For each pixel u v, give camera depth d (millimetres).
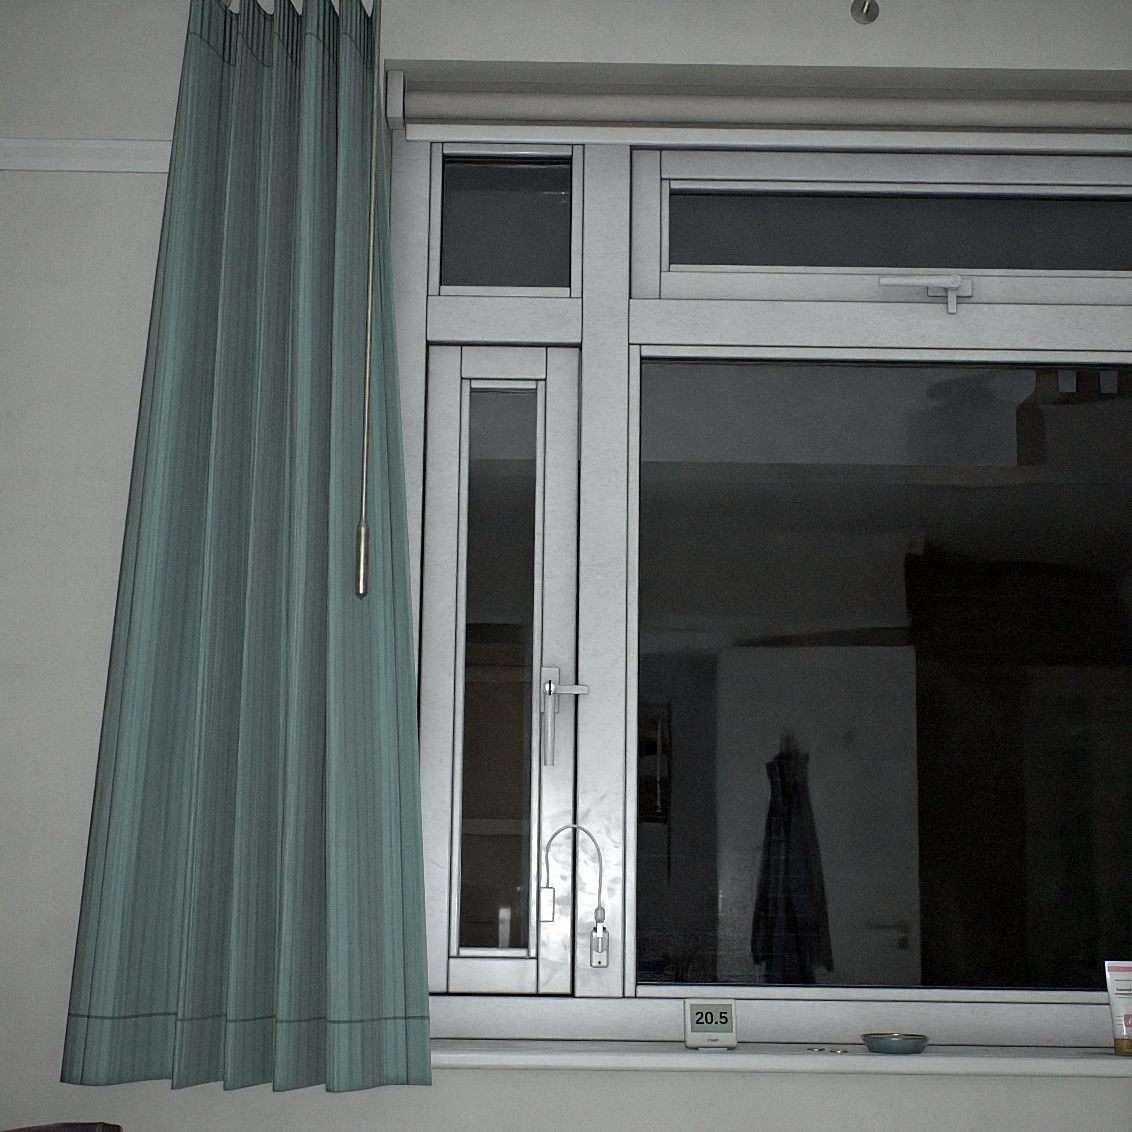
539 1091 2684
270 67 2865
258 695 2656
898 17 2935
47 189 2880
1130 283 3056
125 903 2600
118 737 2628
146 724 2638
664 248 3065
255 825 2631
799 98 2960
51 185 2881
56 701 2762
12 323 2848
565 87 2993
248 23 2796
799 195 3108
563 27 2927
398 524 2722
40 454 2818
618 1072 2689
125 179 2884
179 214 2720
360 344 2759
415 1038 2612
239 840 2582
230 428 2716
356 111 2786
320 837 2660
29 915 2715
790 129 2978
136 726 2625
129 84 2907
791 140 2974
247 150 2795
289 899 2563
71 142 2870
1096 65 2926
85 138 2893
